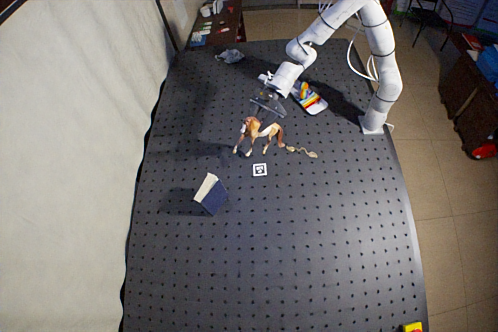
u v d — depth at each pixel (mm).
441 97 2316
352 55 1364
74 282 580
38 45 472
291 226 912
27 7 395
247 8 3460
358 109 1155
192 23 1970
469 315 1270
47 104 533
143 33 1098
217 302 792
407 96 2342
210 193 834
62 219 587
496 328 1148
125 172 977
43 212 513
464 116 1880
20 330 332
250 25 3171
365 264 813
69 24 586
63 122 605
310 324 730
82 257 629
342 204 935
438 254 1560
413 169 1935
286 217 931
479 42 1687
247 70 1348
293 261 858
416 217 1731
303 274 821
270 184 1002
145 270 859
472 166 1880
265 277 827
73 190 644
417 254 804
